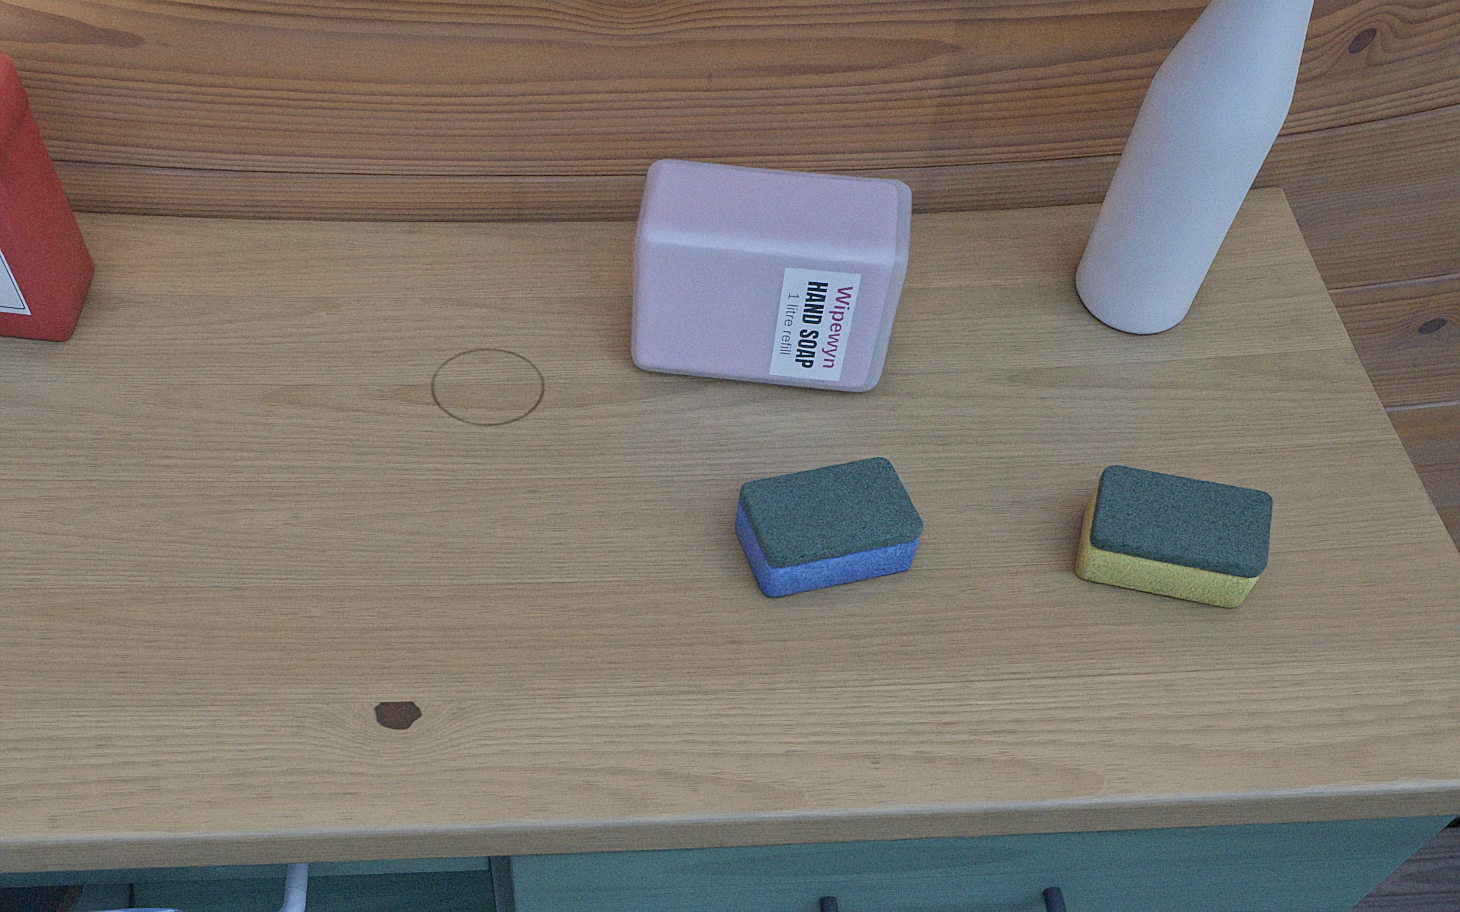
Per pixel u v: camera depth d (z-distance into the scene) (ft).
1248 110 2.442
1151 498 2.397
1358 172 3.085
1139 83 2.854
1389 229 3.211
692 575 2.420
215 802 2.123
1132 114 2.903
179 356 2.684
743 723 2.242
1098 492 2.417
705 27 2.678
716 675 2.297
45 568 2.375
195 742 2.185
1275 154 3.020
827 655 2.327
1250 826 2.372
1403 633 2.377
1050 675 2.313
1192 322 2.819
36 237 2.545
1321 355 2.764
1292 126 2.976
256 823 2.105
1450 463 3.859
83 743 2.177
